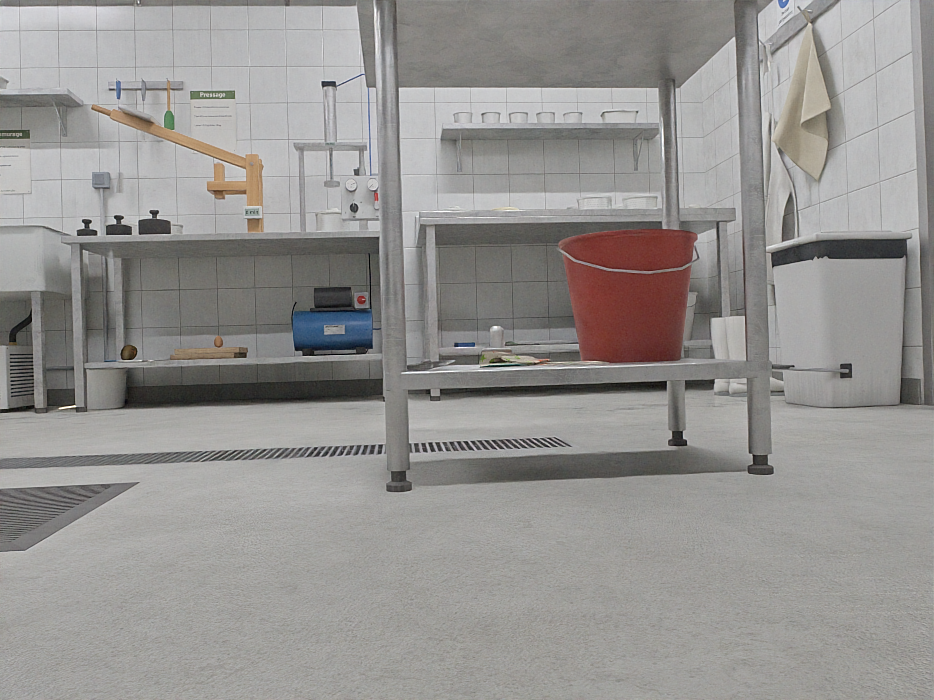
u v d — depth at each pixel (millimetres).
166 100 4007
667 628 617
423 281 4057
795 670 529
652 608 666
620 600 690
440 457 1648
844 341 2504
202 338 4024
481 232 3714
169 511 1149
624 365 1292
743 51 1313
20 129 3942
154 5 4001
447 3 1305
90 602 724
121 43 3987
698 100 4261
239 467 1585
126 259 3990
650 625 625
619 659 559
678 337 1506
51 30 3955
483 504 1137
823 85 2943
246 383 4034
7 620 678
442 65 1593
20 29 3941
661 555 832
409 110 4119
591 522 999
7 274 3375
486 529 978
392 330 1255
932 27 2474
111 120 3983
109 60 3981
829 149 3024
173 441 2112
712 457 1528
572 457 1589
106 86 3980
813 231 3163
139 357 3996
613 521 1001
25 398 3662
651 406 2821
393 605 695
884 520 955
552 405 3015
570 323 4197
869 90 2753
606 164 4214
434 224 3436
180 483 1403
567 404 3043
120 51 3986
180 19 4013
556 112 4190
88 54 3972
